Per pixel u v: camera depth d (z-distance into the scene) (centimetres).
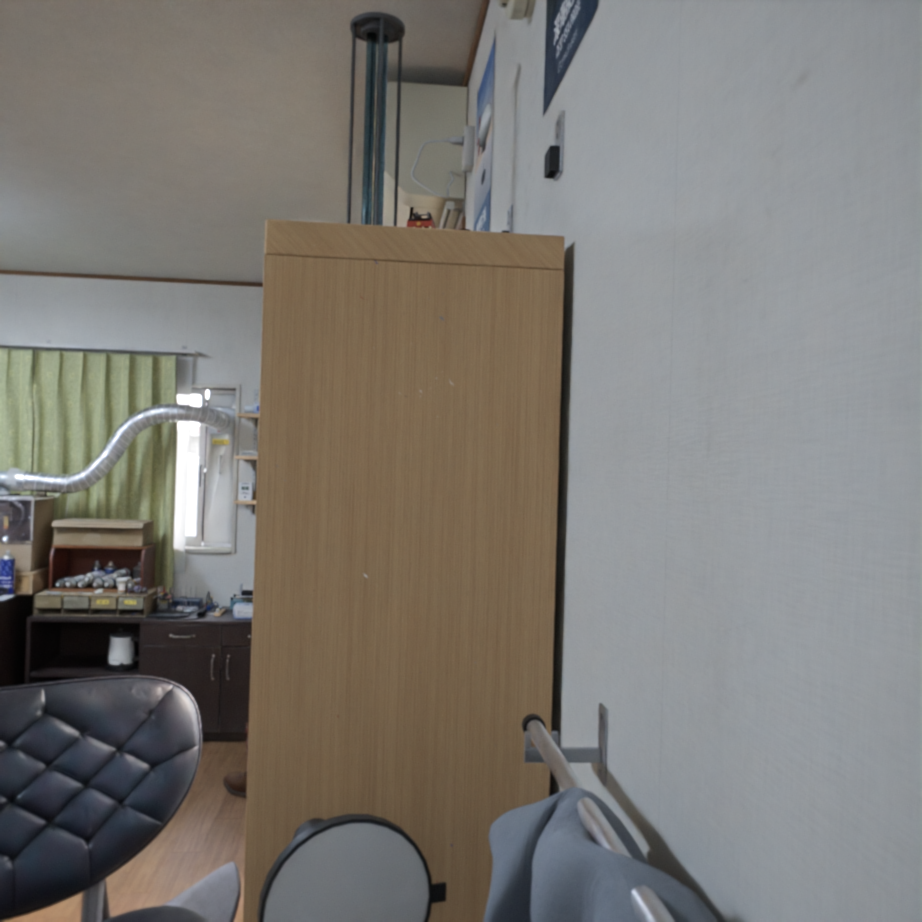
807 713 45.8
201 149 294.2
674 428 67.1
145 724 209.5
